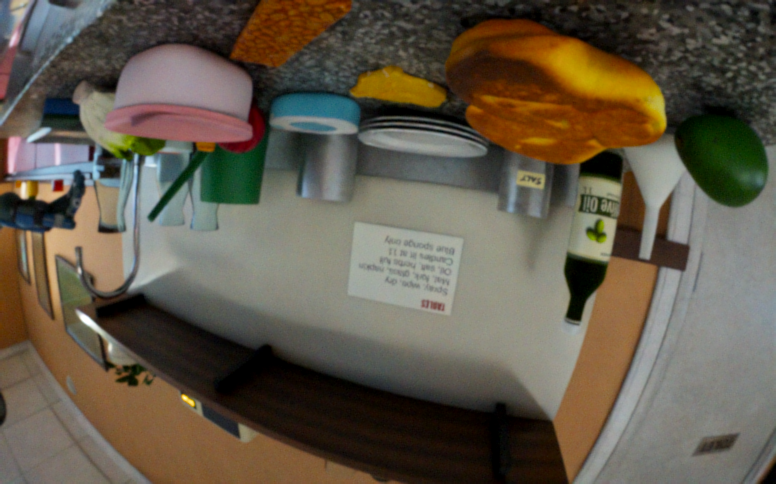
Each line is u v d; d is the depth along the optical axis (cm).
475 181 54.2
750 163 11.0
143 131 24.5
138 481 124.6
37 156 92.3
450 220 57.4
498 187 53.3
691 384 50.6
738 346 45.2
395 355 64.2
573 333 42.3
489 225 55.7
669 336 50.5
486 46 12.8
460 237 57.4
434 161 55.5
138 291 86.0
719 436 47.5
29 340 186.0
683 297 48.6
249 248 69.8
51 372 165.4
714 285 46.9
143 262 82.8
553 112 16.3
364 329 65.1
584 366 57.3
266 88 32.5
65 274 111.3
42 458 92.6
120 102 18.2
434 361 62.2
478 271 57.4
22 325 179.4
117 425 122.8
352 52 22.0
